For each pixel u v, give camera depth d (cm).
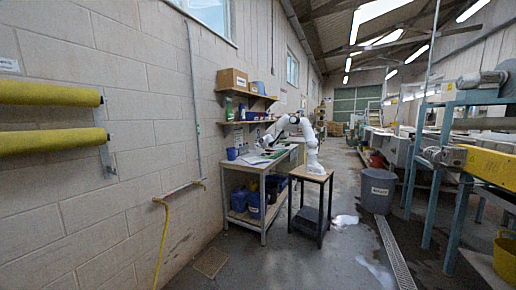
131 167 103.3
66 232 79.6
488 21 452.9
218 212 184.7
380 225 194.3
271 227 194.3
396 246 162.2
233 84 158.2
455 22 587.8
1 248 64.1
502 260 100.4
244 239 176.0
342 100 1113.3
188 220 146.8
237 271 139.4
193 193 150.2
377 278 130.7
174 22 123.8
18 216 67.2
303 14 435.7
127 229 103.3
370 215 213.2
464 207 120.0
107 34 89.1
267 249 162.0
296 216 179.7
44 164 72.4
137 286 110.8
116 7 92.0
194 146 148.1
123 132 98.4
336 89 1119.7
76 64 79.4
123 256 102.2
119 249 100.0
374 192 211.5
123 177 99.7
